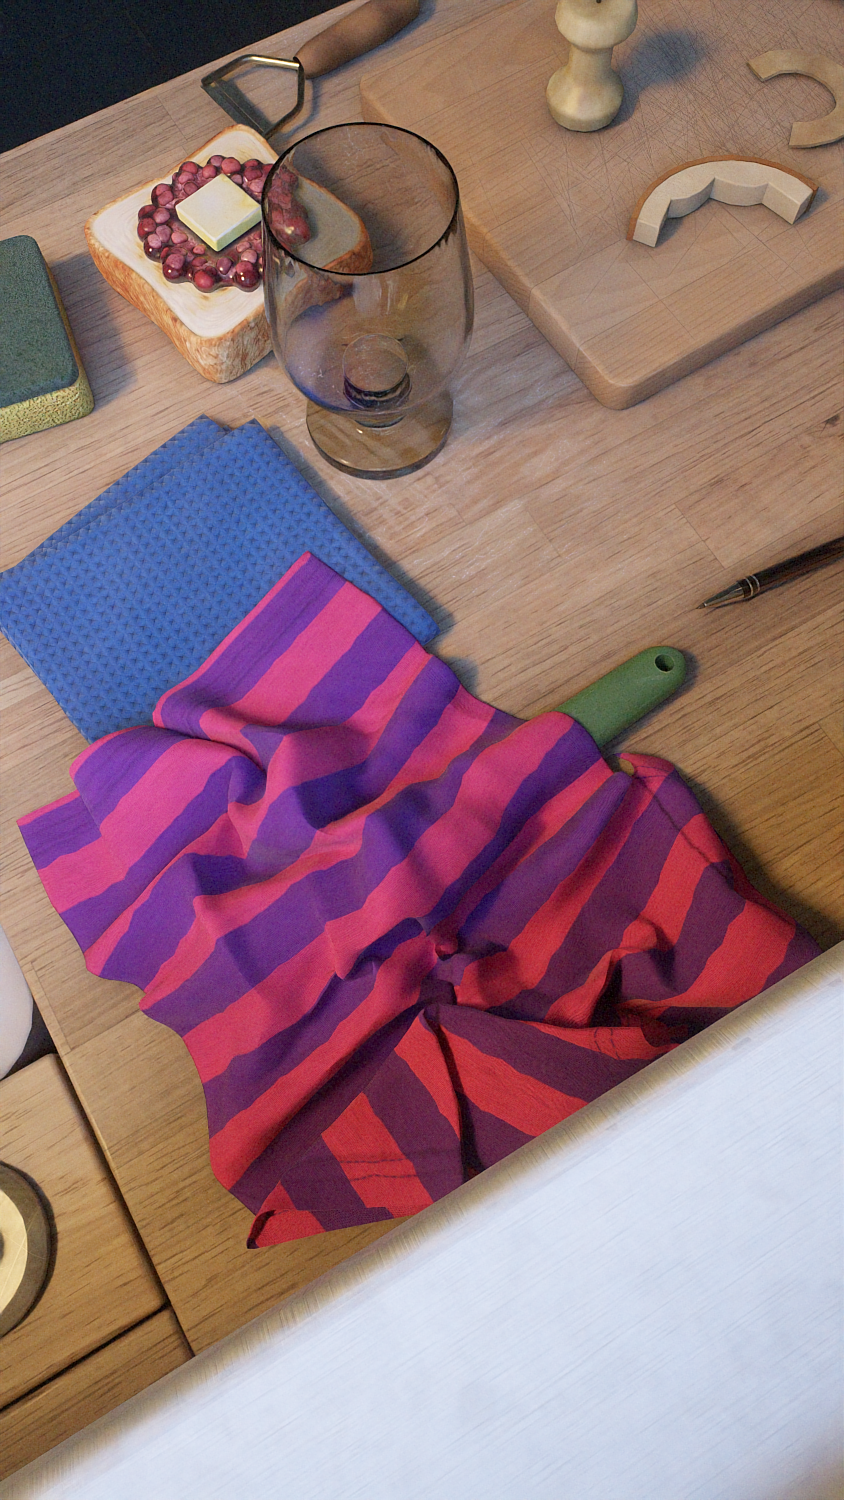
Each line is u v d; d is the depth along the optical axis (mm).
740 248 513
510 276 520
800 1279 179
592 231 519
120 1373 379
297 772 400
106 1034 418
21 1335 385
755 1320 177
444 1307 179
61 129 579
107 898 434
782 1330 177
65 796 449
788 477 495
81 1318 387
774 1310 178
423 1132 391
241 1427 174
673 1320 178
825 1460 170
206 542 478
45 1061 417
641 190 527
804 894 430
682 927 407
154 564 474
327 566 470
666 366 494
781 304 507
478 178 532
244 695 449
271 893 396
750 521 488
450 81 554
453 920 422
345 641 455
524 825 433
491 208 525
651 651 454
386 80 556
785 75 550
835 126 531
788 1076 190
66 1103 412
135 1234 398
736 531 486
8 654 474
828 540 484
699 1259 181
